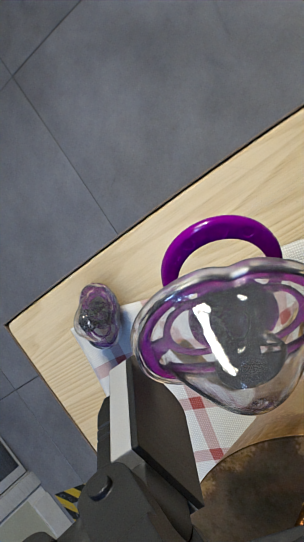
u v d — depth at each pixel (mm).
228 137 994
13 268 1374
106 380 424
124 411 113
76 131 1115
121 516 89
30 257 1333
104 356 413
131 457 104
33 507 1722
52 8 996
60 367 440
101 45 998
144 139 1063
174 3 905
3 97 1142
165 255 122
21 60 1081
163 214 337
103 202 1174
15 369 1554
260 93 929
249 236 120
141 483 96
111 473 99
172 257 121
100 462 114
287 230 310
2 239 1342
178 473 111
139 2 927
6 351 1534
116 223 1186
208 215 325
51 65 1061
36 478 1755
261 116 949
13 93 1127
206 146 1020
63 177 1183
